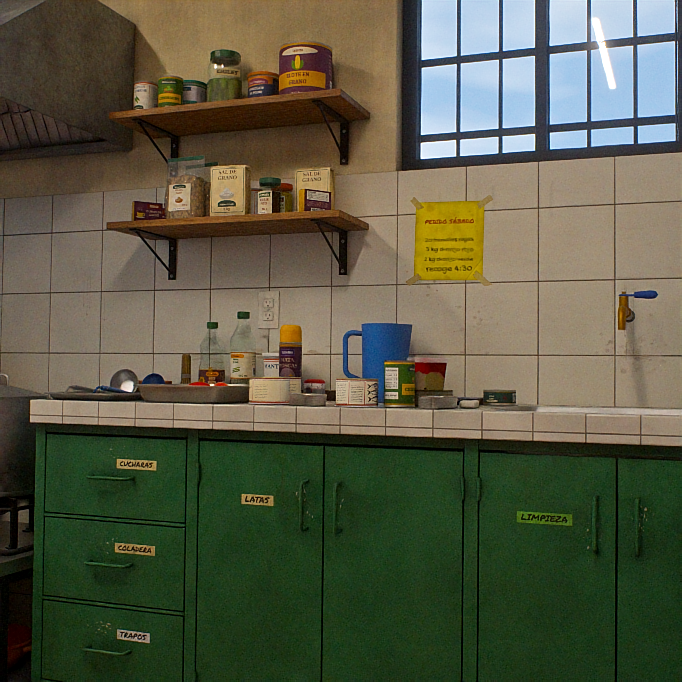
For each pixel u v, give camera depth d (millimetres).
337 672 2139
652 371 2431
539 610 1981
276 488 2211
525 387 2546
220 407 2244
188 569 2287
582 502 1961
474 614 2034
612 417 1923
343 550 2146
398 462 2108
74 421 2392
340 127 2764
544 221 2546
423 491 2084
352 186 2749
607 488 1945
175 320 2943
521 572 1999
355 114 2686
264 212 2656
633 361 2449
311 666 2163
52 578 2428
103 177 3064
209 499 2274
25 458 2627
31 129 3084
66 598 2412
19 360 3151
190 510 2292
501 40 2726
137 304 2995
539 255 2547
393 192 2703
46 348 3114
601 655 1936
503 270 2580
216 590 2257
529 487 2002
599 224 2494
